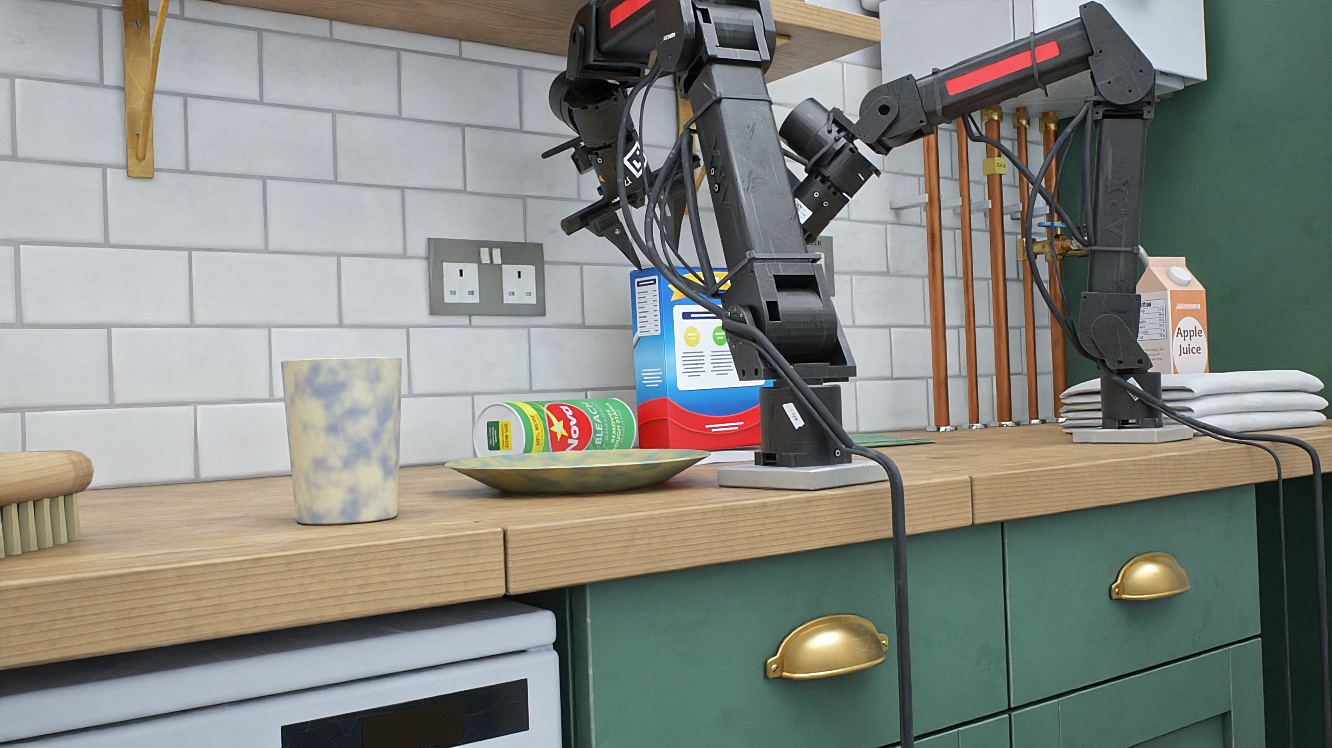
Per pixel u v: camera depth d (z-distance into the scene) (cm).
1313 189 160.9
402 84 129.4
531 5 121.8
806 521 79.7
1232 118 169.9
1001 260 175.5
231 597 57.5
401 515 74.8
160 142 114.4
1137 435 120.0
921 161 177.9
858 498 82.6
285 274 121.2
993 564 93.9
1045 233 195.3
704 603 76.9
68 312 109.2
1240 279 169.6
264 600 58.5
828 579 83.4
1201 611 111.3
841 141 133.7
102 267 111.0
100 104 111.3
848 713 84.1
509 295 135.1
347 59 125.7
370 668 65.5
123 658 62.9
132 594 54.9
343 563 60.9
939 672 89.8
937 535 90.2
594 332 143.0
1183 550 109.8
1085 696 100.4
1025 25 147.9
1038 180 122.4
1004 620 94.5
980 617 92.8
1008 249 189.3
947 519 87.9
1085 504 97.9
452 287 130.8
